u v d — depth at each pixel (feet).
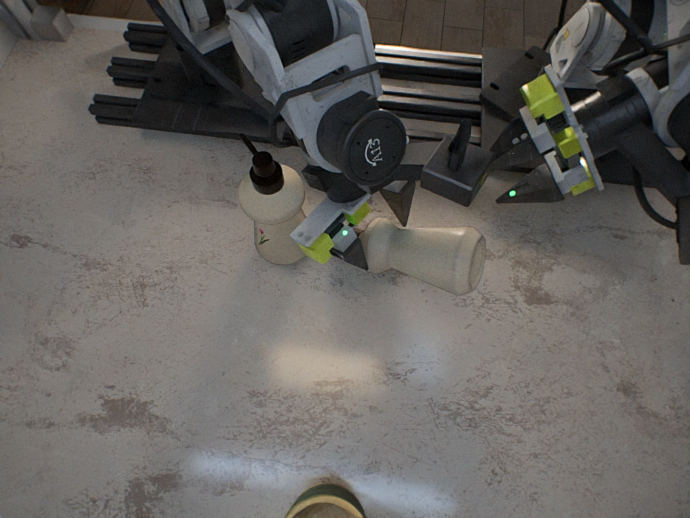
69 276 1.716
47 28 2.144
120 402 1.529
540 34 5.824
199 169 1.914
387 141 1.034
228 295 1.684
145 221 1.812
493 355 1.591
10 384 1.554
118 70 2.012
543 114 1.226
